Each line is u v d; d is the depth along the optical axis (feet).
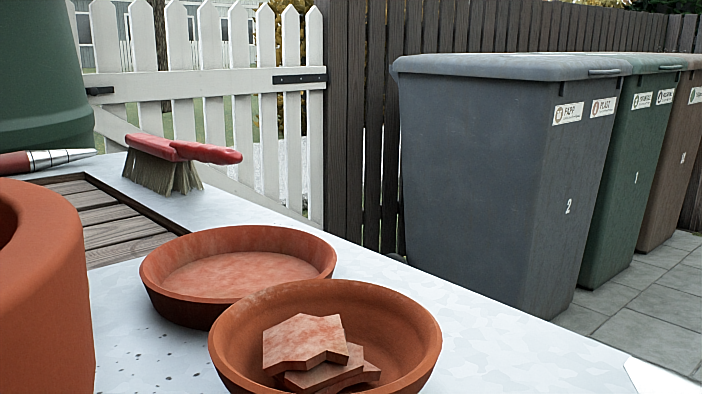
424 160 6.712
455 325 1.209
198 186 2.251
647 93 7.096
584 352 1.106
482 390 0.983
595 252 7.532
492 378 1.018
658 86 7.314
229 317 0.944
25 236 0.357
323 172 7.406
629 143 7.141
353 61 7.179
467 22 8.658
